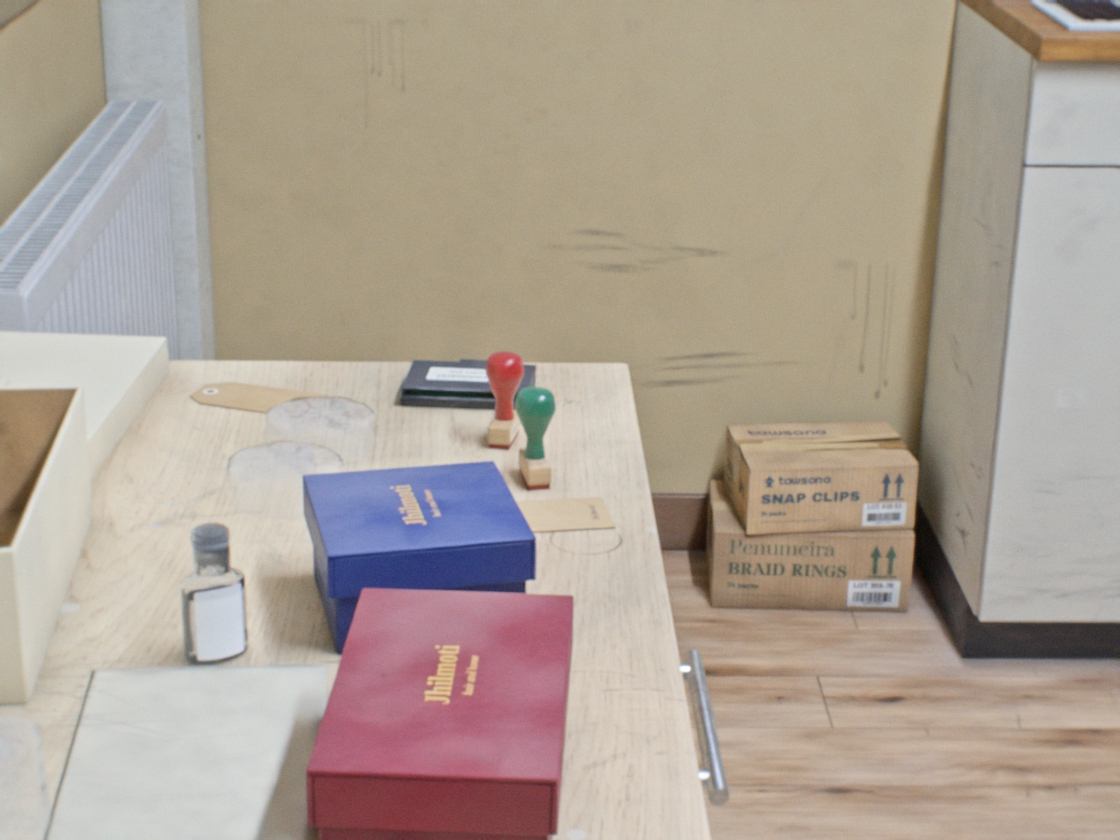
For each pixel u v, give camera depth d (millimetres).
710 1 2755
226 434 1385
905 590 2837
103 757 979
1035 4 2511
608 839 920
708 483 3012
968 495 2684
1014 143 2454
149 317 2439
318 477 1154
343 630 1078
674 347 2933
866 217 2871
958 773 2444
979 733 2535
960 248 2738
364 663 931
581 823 932
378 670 925
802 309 2918
